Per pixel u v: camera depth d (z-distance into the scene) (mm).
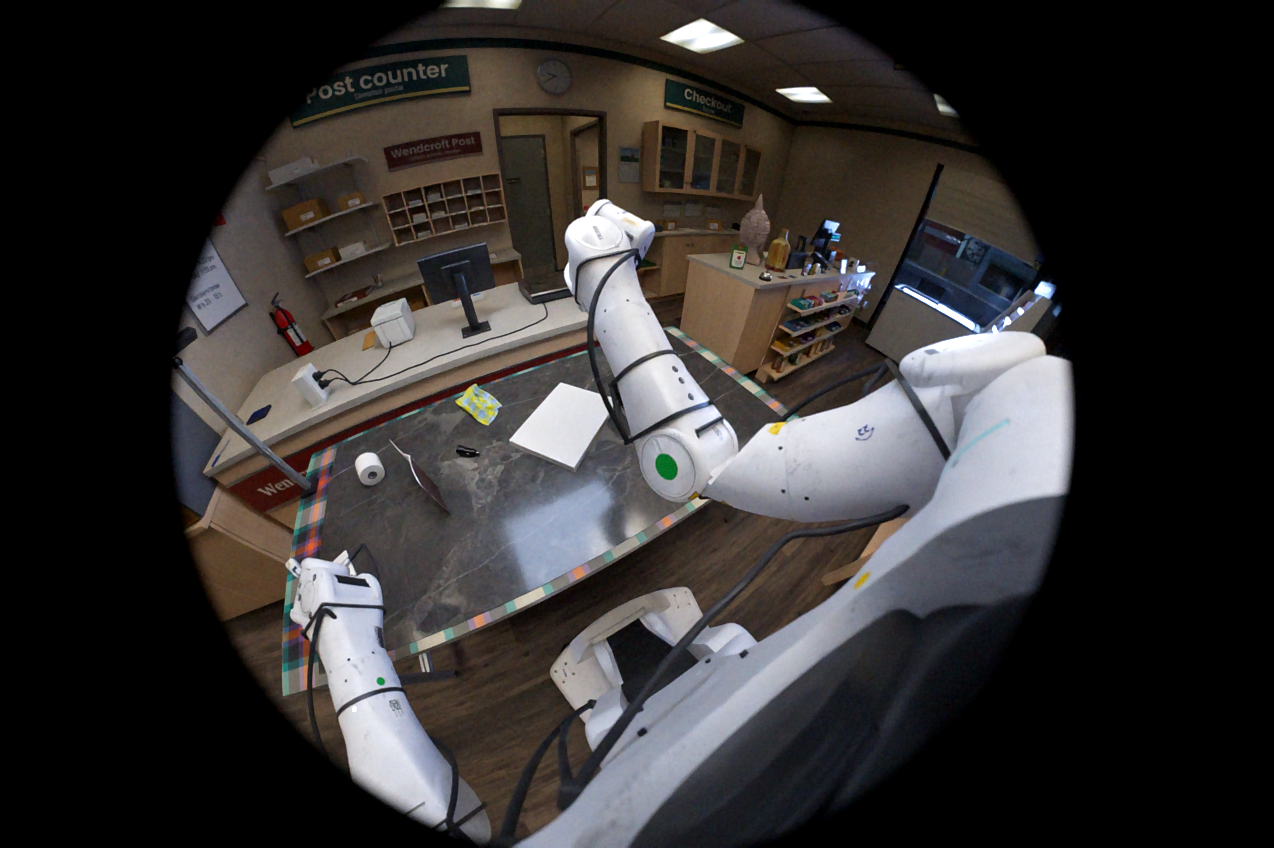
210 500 478
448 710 733
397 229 1712
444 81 1150
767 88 2021
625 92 1792
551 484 662
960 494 51
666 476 281
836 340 2952
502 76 1321
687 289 2047
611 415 290
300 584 236
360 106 971
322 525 524
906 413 126
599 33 1281
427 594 455
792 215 3518
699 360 1054
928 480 118
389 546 515
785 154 3004
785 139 2816
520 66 1316
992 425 57
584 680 646
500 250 2348
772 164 3049
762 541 1308
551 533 573
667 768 58
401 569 483
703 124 2302
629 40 1395
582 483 666
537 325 1030
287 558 754
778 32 985
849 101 1700
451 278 855
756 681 81
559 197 3405
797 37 977
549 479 672
